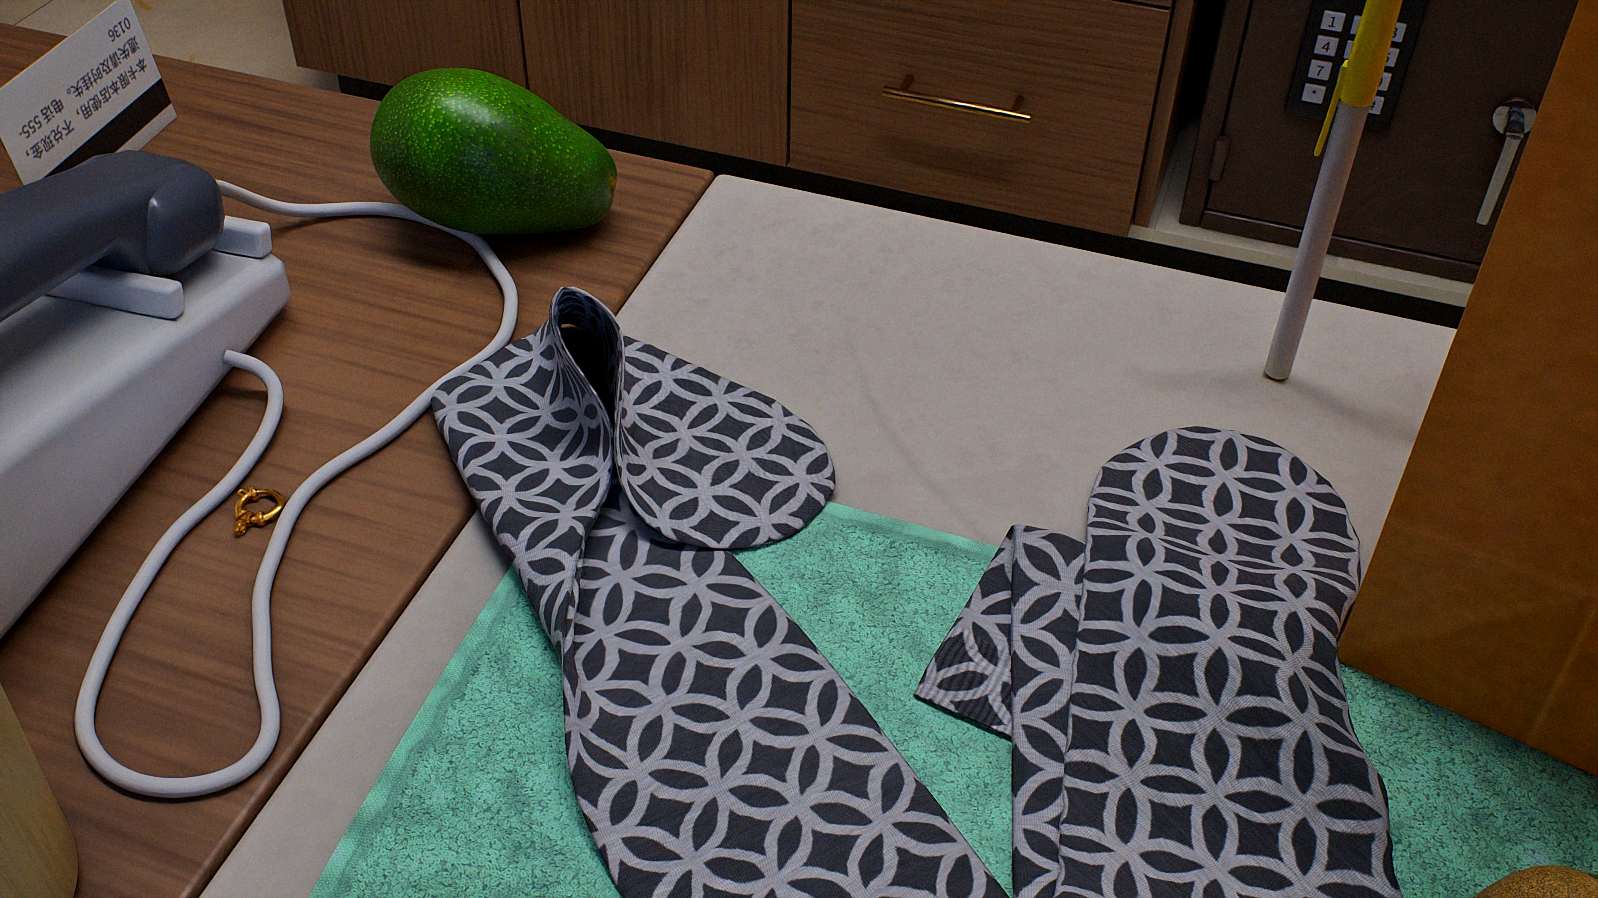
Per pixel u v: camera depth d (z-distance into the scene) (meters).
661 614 0.429
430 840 0.378
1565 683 0.390
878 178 1.864
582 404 0.477
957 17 1.693
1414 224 1.710
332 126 0.627
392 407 0.501
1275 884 0.366
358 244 0.567
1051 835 0.378
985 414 0.502
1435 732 0.406
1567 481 0.362
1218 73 1.674
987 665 0.418
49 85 0.564
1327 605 0.425
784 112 1.850
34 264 0.427
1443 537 0.386
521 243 0.569
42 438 0.420
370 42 1.999
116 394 0.447
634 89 1.904
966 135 1.784
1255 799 0.383
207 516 0.464
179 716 0.409
